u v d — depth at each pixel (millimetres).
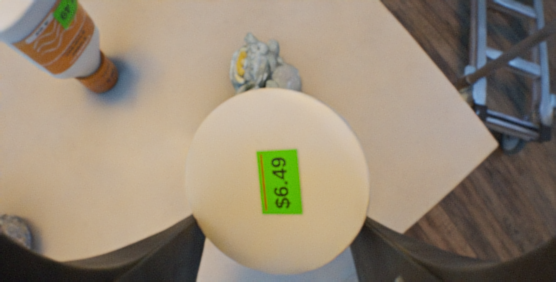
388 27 288
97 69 238
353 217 111
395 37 286
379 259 103
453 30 1317
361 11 291
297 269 119
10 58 271
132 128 260
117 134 258
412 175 258
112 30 279
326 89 272
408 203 253
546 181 1180
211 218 128
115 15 282
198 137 126
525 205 1156
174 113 264
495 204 1154
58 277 50
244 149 121
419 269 74
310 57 279
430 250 83
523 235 1129
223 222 127
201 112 264
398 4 1334
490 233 1128
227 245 127
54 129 257
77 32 191
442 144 265
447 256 76
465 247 1115
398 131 266
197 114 264
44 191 246
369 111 269
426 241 1117
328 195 113
